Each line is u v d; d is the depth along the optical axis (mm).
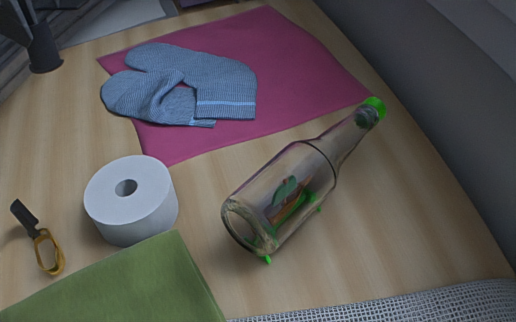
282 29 514
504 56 263
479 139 349
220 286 356
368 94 437
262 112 440
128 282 356
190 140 434
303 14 530
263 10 544
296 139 417
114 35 564
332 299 338
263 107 444
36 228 412
